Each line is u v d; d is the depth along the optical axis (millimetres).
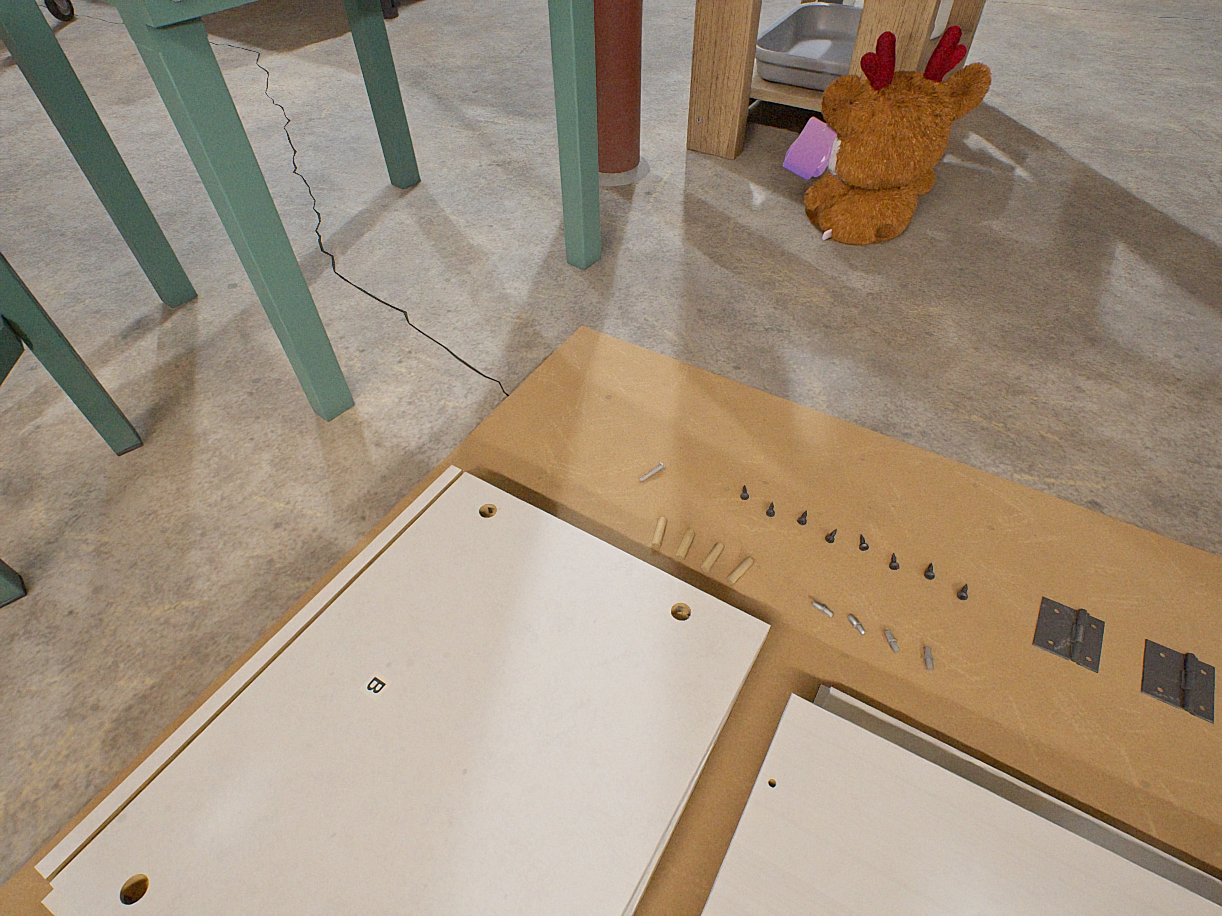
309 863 389
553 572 519
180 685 523
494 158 1130
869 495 632
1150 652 523
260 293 607
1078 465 662
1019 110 1236
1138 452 672
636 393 730
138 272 912
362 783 418
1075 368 758
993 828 393
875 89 800
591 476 652
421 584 513
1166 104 1247
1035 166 1087
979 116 1221
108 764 484
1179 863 411
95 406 642
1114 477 651
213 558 601
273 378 763
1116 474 653
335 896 378
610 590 508
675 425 697
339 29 1601
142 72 1424
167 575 590
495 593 507
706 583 571
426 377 761
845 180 883
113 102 1315
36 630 556
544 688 457
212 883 383
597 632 485
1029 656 524
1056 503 623
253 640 547
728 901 370
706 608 496
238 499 646
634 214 1000
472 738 436
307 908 375
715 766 472
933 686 509
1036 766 470
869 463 659
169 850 395
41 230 990
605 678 462
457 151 1150
